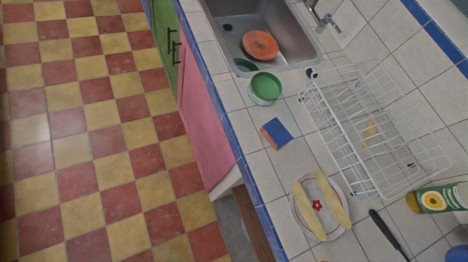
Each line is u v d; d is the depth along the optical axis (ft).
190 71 3.550
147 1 5.422
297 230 2.134
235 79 2.704
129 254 4.218
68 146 4.754
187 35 2.967
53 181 4.436
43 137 4.721
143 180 4.797
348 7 3.104
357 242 2.211
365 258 2.164
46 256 3.951
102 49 5.889
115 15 6.426
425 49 2.439
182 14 2.953
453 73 2.280
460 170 2.427
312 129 2.647
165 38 4.703
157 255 4.305
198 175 5.088
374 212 2.342
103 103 5.297
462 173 2.418
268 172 2.310
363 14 2.944
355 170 2.544
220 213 4.607
